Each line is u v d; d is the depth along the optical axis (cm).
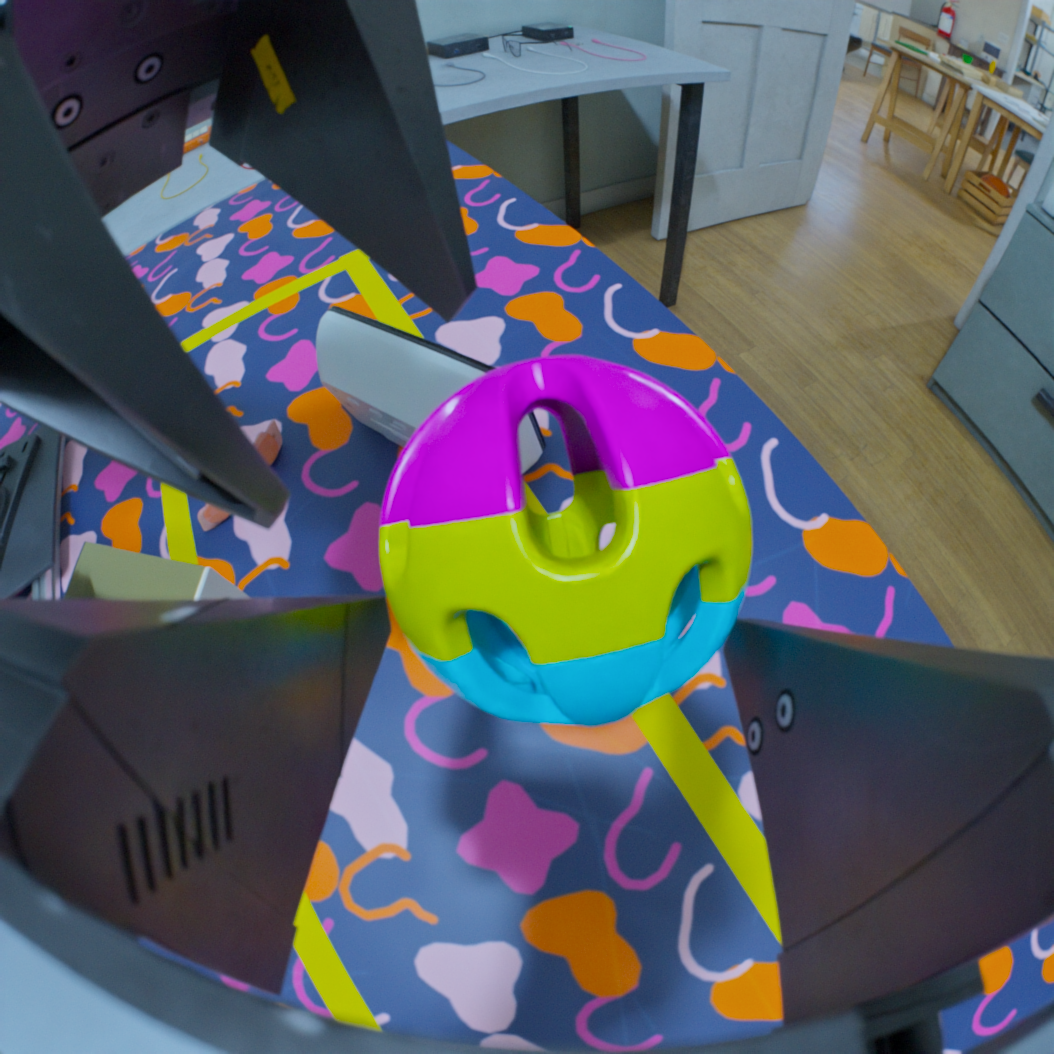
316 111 8.6
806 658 8.0
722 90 122.4
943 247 170.7
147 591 20.9
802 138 150.2
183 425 6.6
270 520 8.7
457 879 23.5
